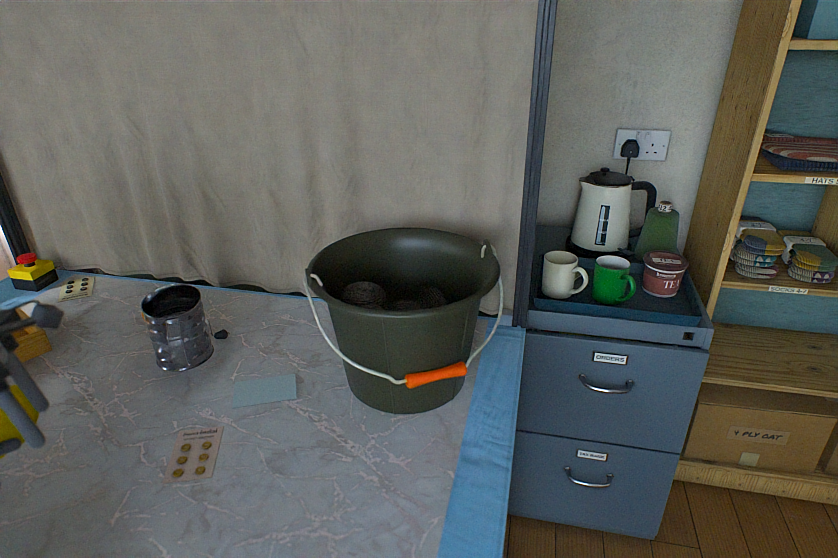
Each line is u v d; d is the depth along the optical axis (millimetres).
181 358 1006
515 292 1132
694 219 1600
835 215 1448
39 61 1192
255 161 1176
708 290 1416
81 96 1201
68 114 1233
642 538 1544
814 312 1675
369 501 778
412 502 775
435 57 1005
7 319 650
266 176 1179
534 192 1025
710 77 1474
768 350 1620
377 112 1068
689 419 1305
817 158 1235
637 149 1563
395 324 813
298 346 1118
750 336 1685
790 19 1098
